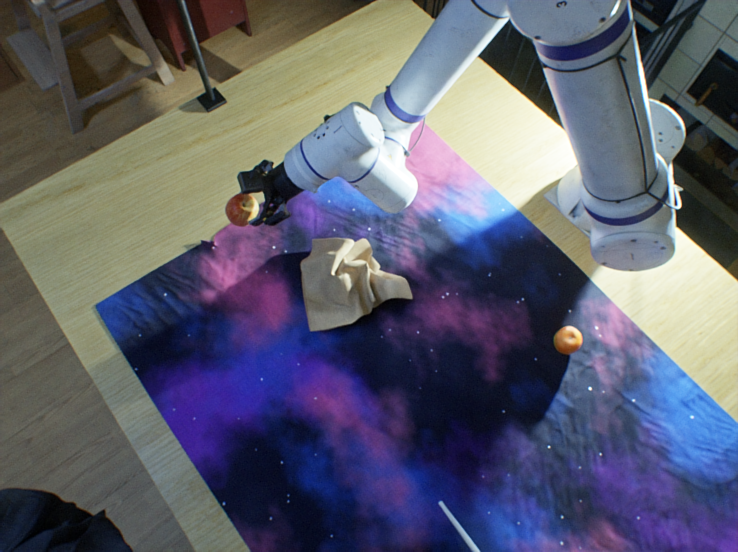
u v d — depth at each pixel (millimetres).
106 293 1278
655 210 1027
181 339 1235
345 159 1088
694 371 1235
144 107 2589
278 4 2903
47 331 2115
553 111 2640
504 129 1511
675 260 1353
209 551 1058
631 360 1241
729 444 1167
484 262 1336
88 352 1218
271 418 1167
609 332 1268
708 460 1152
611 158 916
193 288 1288
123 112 2573
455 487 1118
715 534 1092
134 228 1352
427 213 1390
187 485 1108
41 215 1361
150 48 2443
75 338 1230
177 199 1390
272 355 1225
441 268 1326
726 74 2010
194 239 1343
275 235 1352
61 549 1038
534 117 1532
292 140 1477
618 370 1230
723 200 2367
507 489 1119
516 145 1489
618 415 1188
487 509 1102
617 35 735
